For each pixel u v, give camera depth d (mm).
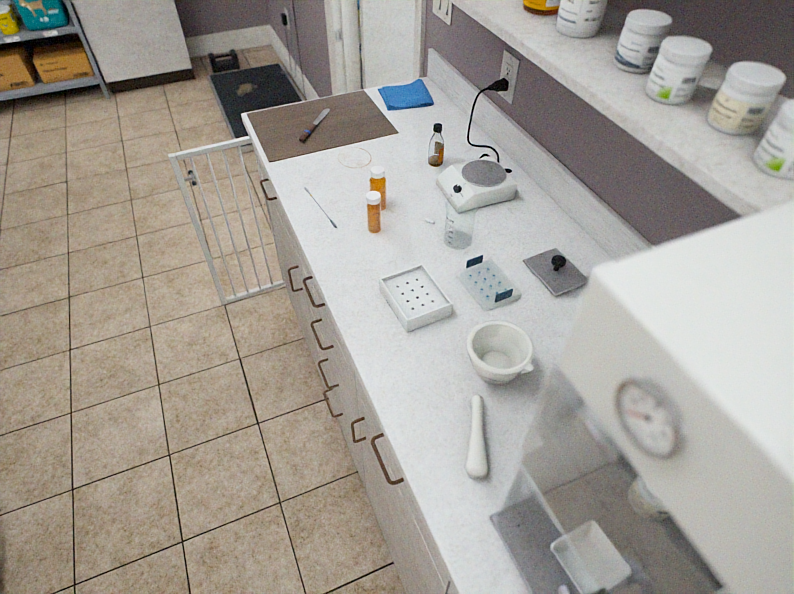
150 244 2557
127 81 3549
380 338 1012
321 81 3080
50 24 3130
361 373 959
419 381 947
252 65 3855
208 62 3887
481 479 826
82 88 3619
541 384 943
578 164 1199
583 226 1219
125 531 1661
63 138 3194
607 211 1130
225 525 1673
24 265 2460
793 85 733
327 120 1547
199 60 3911
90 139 3186
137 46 3386
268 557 1610
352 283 1110
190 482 1766
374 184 1343
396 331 1024
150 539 1645
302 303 1751
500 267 1142
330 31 2603
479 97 1476
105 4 3167
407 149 1450
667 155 669
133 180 2907
